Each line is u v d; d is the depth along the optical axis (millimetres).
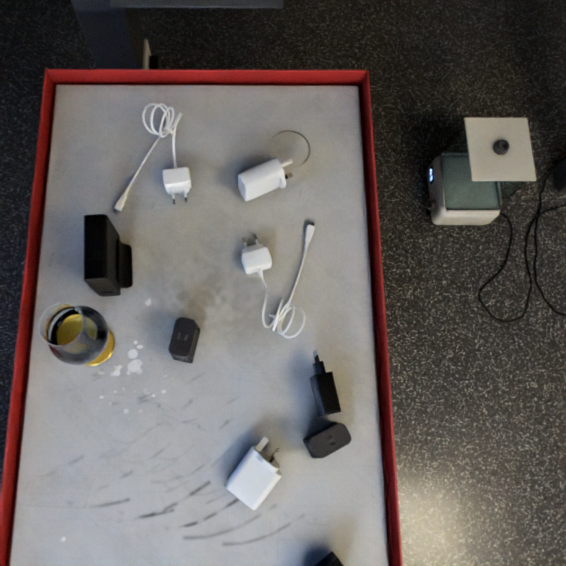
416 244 1773
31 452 754
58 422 765
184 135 880
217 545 726
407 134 1874
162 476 748
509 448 1613
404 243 1773
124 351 791
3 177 1820
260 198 854
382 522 735
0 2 1997
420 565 1531
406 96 1912
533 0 2020
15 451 757
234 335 798
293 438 762
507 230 1788
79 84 916
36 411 768
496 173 1482
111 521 733
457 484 1586
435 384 1659
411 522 1559
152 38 1964
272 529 732
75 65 1932
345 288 818
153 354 790
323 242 836
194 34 1969
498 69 1943
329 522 735
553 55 1960
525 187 1827
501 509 1570
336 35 1973
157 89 902
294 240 836
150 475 748
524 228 1790
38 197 843
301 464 753
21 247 1759
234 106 895
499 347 1689
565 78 1936
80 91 899
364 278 822
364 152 889
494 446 1614
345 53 1954
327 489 745
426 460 1602
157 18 1985
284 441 761
